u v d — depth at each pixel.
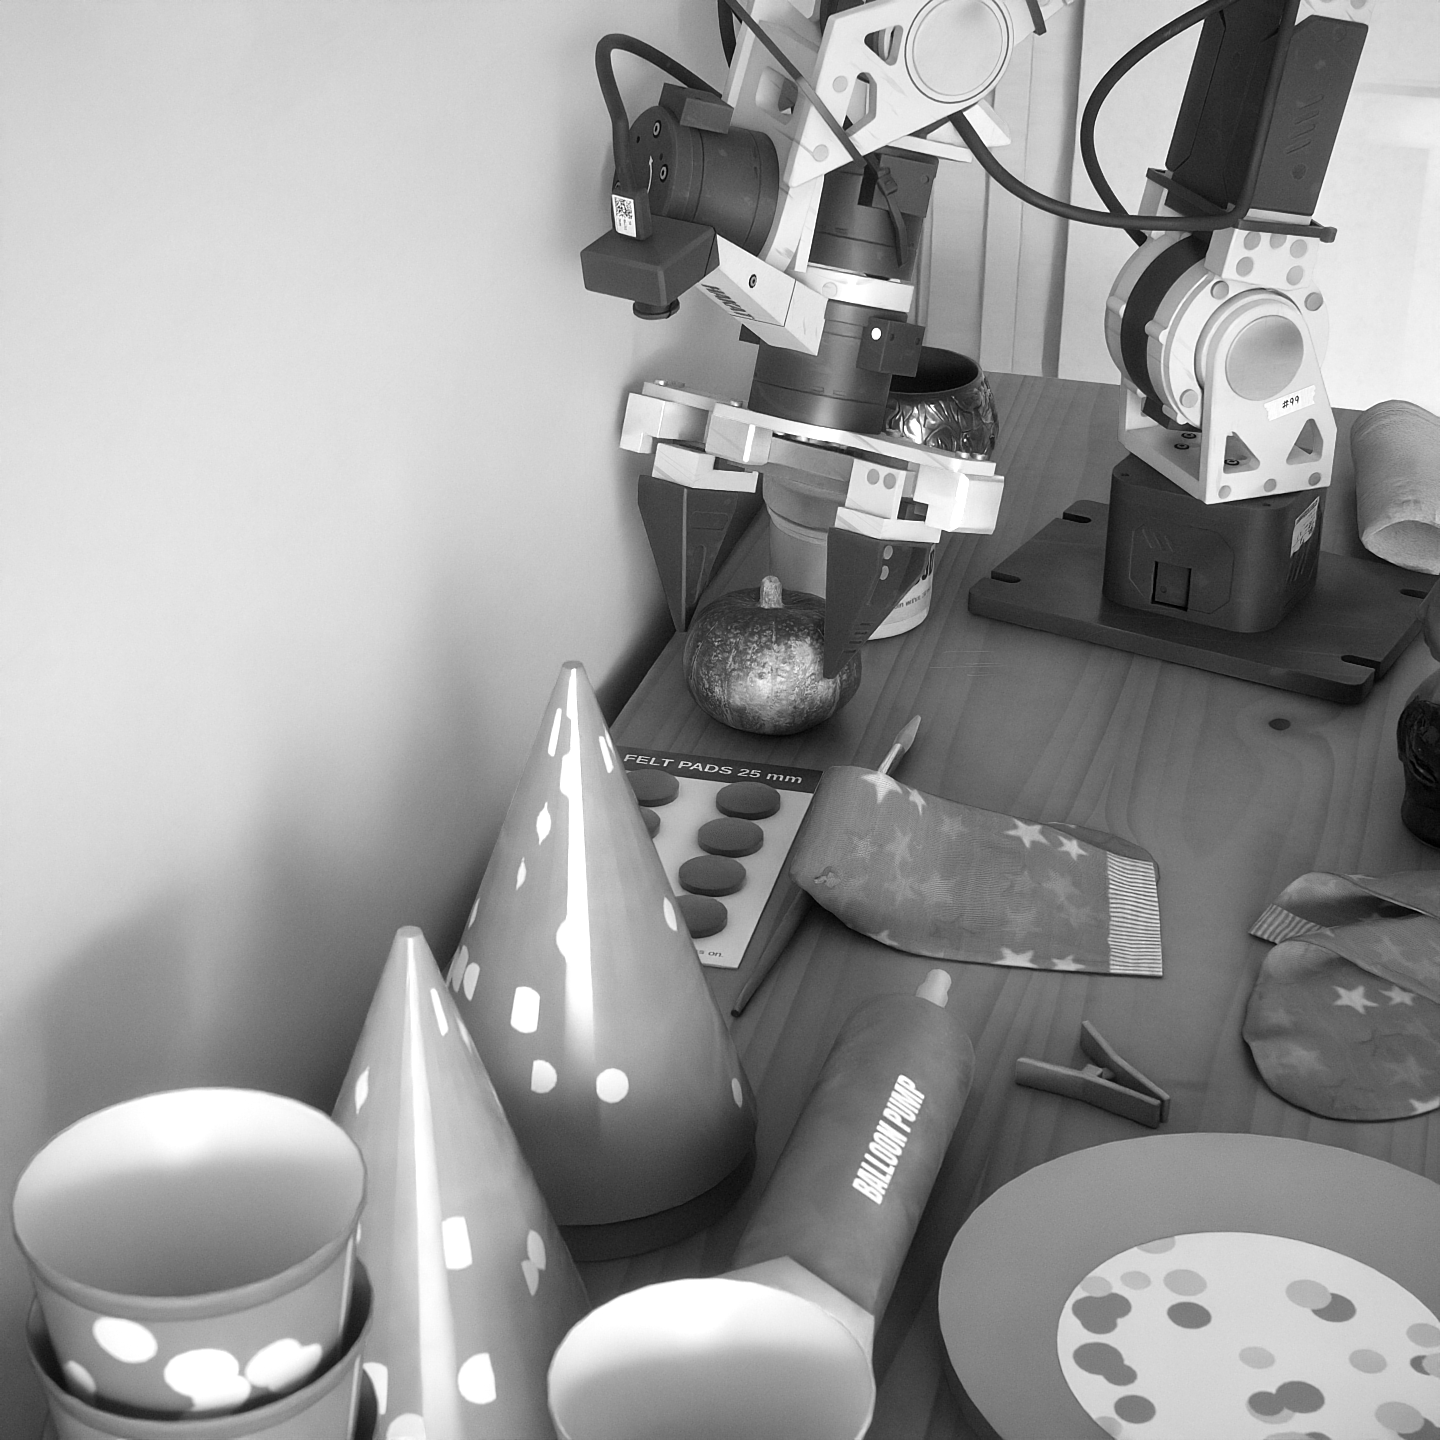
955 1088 0.849
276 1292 0.577
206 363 0.764
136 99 0.703
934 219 2.465
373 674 0.922
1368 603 1.222
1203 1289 0.798
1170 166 1.165
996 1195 0.817
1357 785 1.092
